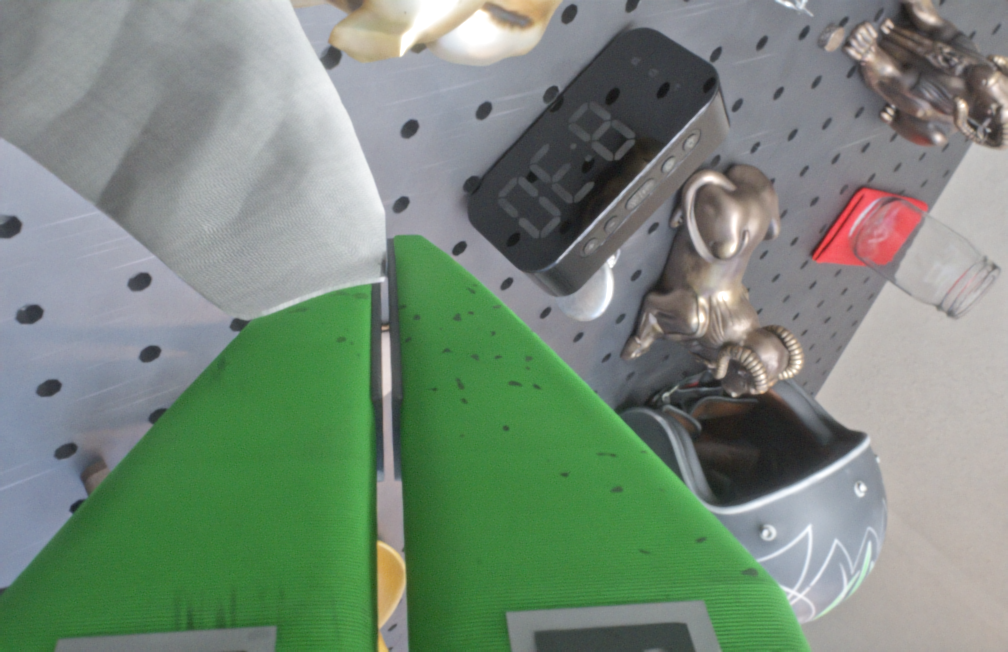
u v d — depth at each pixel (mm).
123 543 82
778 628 77
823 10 657
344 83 429
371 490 92
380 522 745
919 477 1460
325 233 130
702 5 563
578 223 495
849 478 793
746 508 789
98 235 398
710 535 86
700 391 957
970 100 702
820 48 690
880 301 1425
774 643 76
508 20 390
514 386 106
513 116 520
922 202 1052
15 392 426
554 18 489
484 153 525
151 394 483
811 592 800
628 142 499
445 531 85
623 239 525
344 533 84
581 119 518
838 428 916
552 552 83
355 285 125
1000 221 1242
